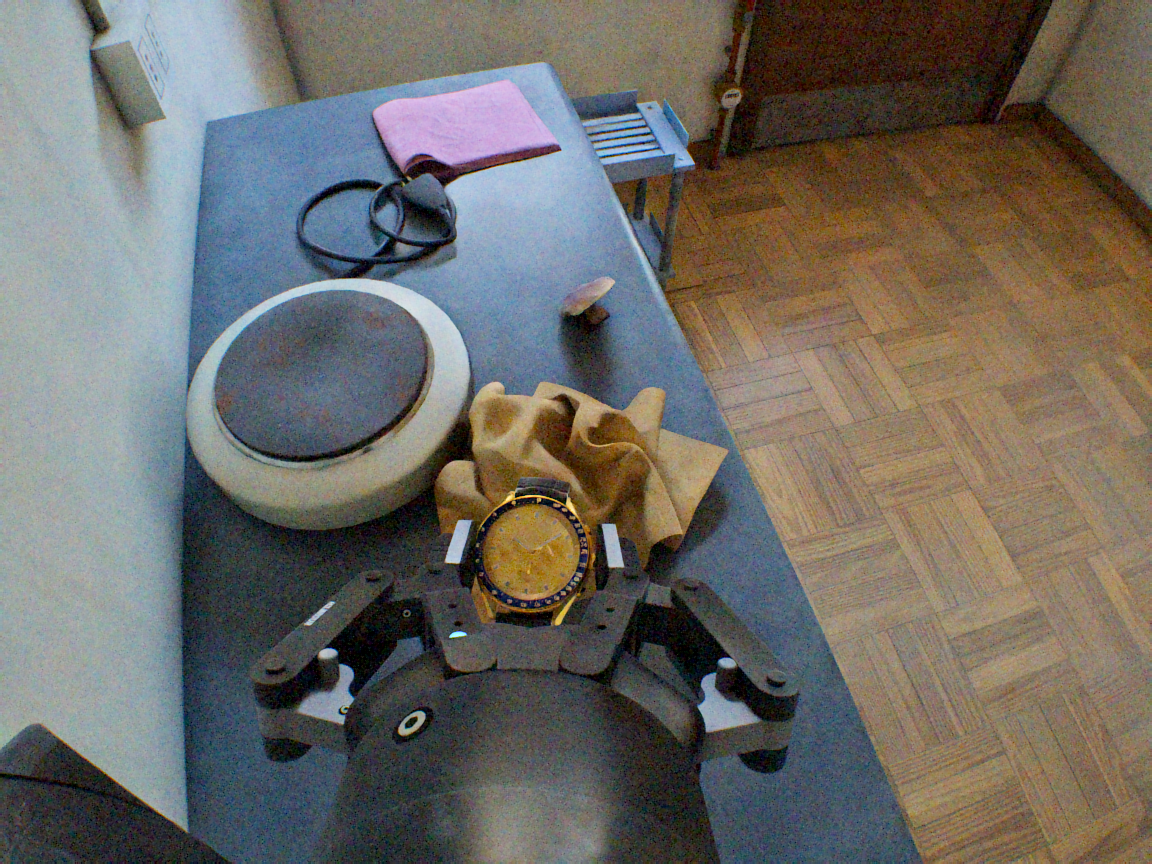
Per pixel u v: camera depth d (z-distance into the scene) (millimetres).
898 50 2005
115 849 50
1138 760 1214
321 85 1656
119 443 437
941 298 1865
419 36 1623
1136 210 2056
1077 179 2187
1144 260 1979
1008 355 1759
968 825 1169
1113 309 1860
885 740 1255
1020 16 1984
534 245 669
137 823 56
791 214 2042
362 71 1657
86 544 371
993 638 1357
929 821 1176
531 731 110
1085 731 1250
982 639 1356
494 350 598
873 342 1775
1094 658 1329
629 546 246
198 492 522
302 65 1599
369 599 194
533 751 106
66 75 442
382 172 730
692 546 501
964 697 1295
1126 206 2089
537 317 619
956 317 1827
